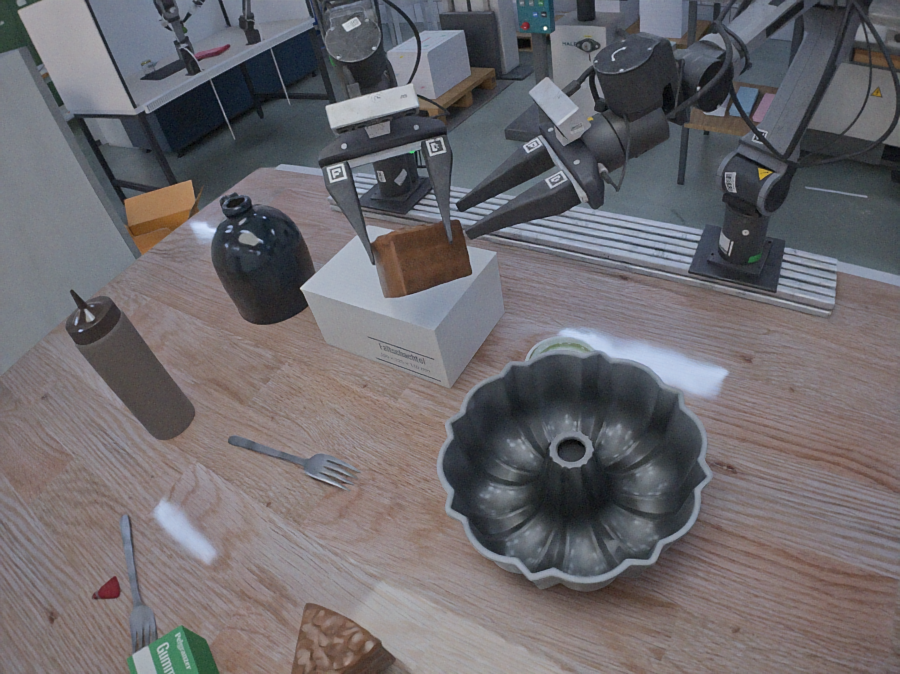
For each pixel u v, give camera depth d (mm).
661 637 462
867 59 1730
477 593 522
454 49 3440
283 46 4311
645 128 512
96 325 590
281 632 516
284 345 836
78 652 511
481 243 949
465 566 545
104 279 1177
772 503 535
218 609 540
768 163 652
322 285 744
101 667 497
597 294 811
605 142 516
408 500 611
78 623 537
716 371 673
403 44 3431
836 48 538
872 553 471
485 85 3762
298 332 853
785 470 558
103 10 2878
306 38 4486
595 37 2644
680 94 513
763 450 581
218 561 583
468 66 3626
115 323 612
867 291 726
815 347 671
